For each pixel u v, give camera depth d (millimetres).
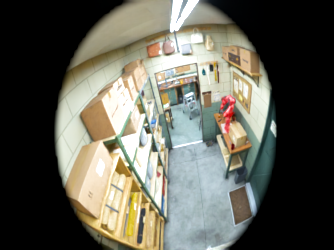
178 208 2441
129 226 1089
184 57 2401
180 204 2499
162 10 668
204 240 1733
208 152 3317
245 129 2200
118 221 919
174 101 5694
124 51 2284
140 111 2081
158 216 2019
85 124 1081
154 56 2414
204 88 2762
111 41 1028
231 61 1825
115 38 998
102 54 1440
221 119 2771
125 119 1261
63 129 733
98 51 1098
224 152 2801
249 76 1616
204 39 2121
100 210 687
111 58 1723
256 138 1724
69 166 755
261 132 1516
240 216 1752
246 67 1345
